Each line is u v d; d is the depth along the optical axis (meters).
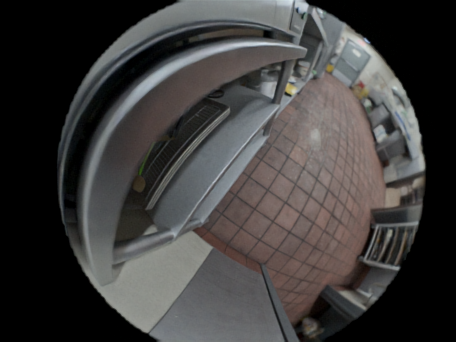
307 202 0.683
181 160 0.281
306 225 0.640
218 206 0.683
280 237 0.626
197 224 0.449
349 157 0.785
